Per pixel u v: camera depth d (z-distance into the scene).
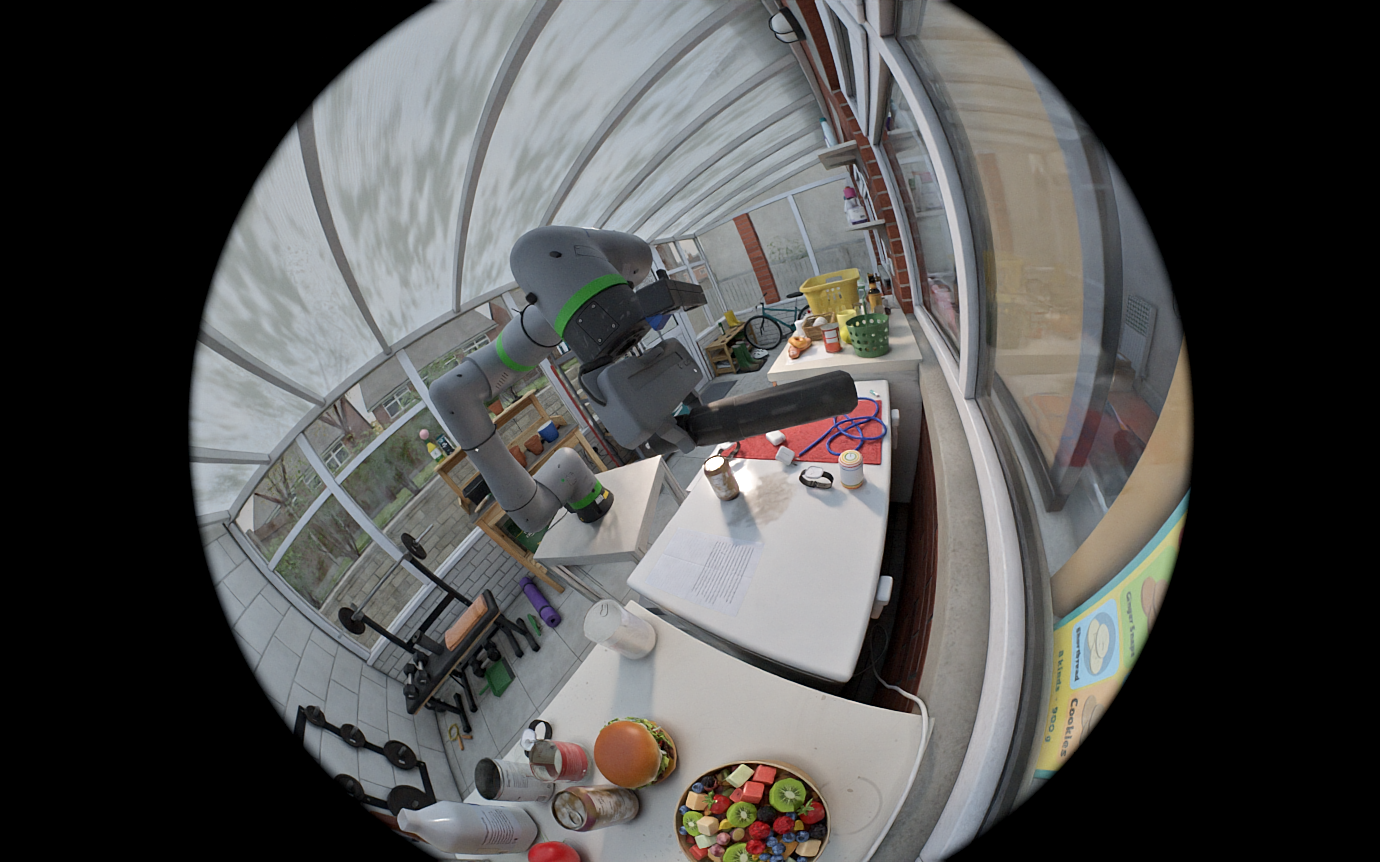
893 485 1.048
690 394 0.351
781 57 0.513
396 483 5.543
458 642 0.958
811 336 1.143
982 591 0.211
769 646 0.351
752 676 0.286
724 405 0.292
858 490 0.524
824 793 0.112
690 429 0.305
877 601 0.354
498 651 1.289
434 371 2.739
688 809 0.111
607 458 2.539
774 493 0.631
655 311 0.215
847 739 0.162
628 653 0.346
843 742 0.161
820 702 0.218
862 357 0.857
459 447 1.416
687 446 0.293
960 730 0.095
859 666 0.707
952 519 0.321
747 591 0.455
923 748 0.099
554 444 1.676
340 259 0.357
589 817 0.092
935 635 0.234
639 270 0.363
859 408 0.733
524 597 1.726
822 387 0.255
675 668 0.333
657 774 0.167
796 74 0.712
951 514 0.328
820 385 0.257
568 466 0.791
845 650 0.292
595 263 0.249
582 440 1.862
